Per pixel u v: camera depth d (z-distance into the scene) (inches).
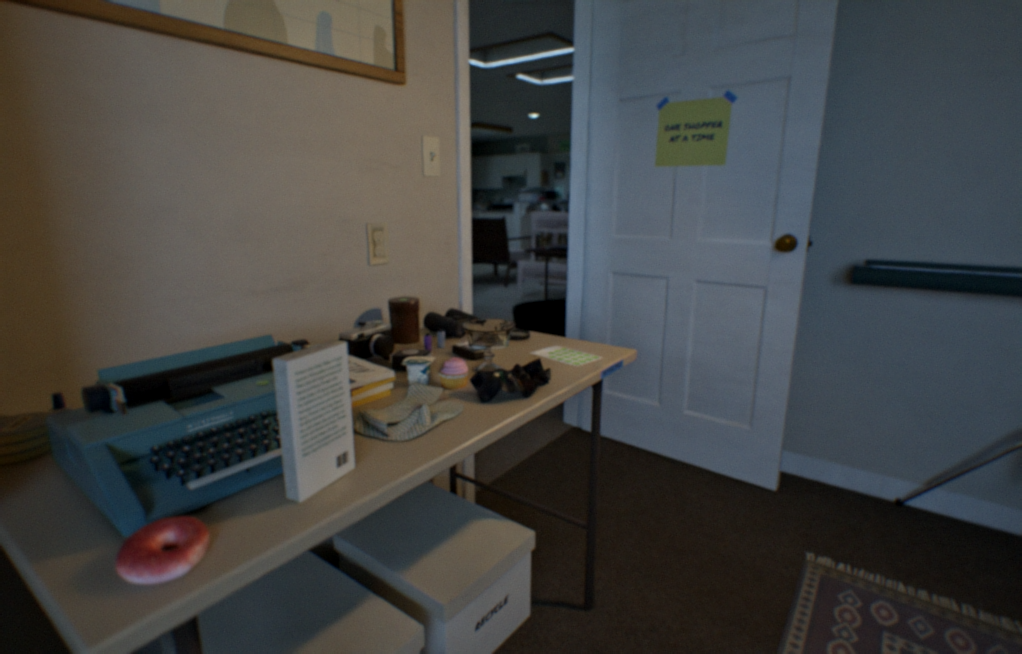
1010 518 72.52
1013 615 58.41
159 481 27.14
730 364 83.81
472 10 172.53
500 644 54.82
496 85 287.83
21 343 35.62
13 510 26.84
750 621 57.74
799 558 67.75
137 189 39.72
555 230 233.36
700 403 88.11
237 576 22.55
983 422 72.79
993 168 67.73
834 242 79.40
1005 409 71.18
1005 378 70.62
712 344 85.14
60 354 37.37
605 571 65.55
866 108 74.31
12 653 37.48
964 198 69.88
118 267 39.43
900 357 77.07
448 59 63.10
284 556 24.27
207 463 27.93
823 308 81.78
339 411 29.21
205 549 23.36
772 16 72.21
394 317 56.51
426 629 49.13
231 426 31.01
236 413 32.06
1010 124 66.11
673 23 80.75
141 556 21.88
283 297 50.32
